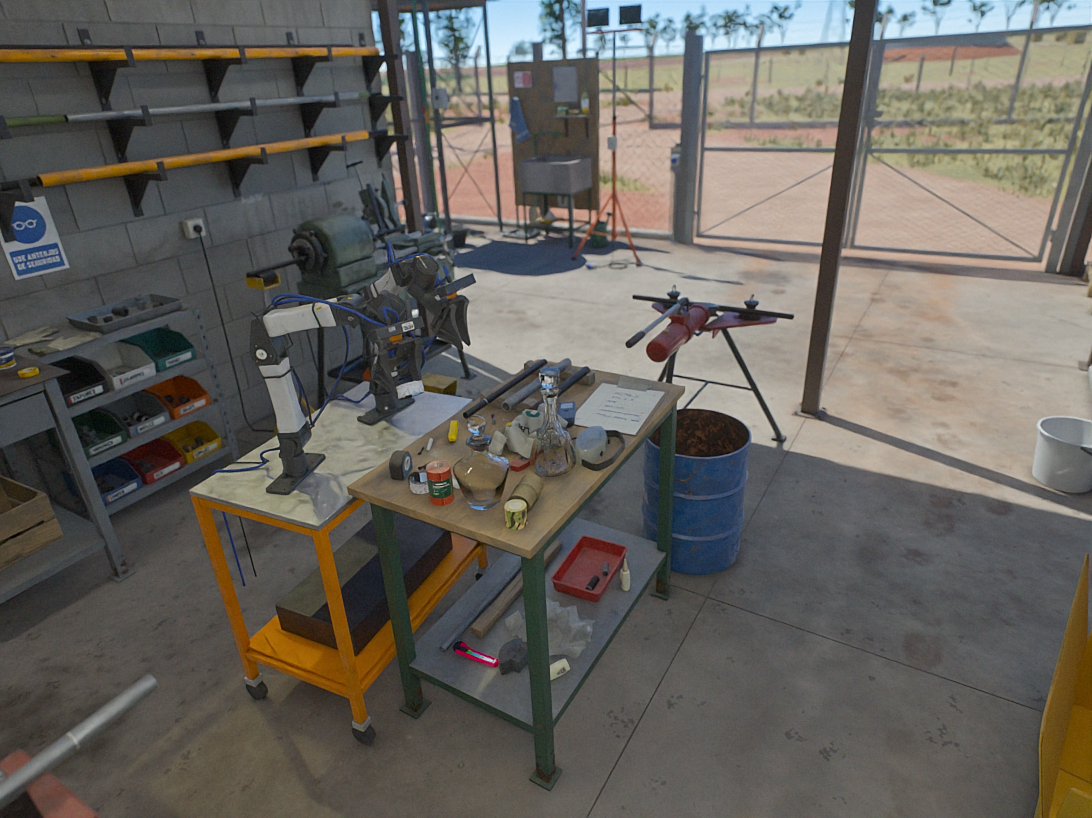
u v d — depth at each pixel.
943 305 5.219
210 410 3.387
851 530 2.857
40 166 2.893
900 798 1.844
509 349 4.849
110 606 2.664
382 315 1.682
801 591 2.551
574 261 6.894
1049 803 1.550
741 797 1.863
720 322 3.231
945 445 3.422
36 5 2.787
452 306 1.734
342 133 3.997
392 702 2.192
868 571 2.632
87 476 2.619
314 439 2.126
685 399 4.012
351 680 1.944
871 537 2.811
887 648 2.295
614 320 5.283
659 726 2.067
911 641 2.318
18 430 2.395
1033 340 4.540
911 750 1.966
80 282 3.099
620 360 4.577
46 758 0.968
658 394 2.199
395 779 1.957
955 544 2.750
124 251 3.233
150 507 3.265
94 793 1.972
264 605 2.622
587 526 2.631
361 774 1.976
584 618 2.200
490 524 1.626
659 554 2.464
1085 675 2.026
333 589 1.809
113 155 3.119
